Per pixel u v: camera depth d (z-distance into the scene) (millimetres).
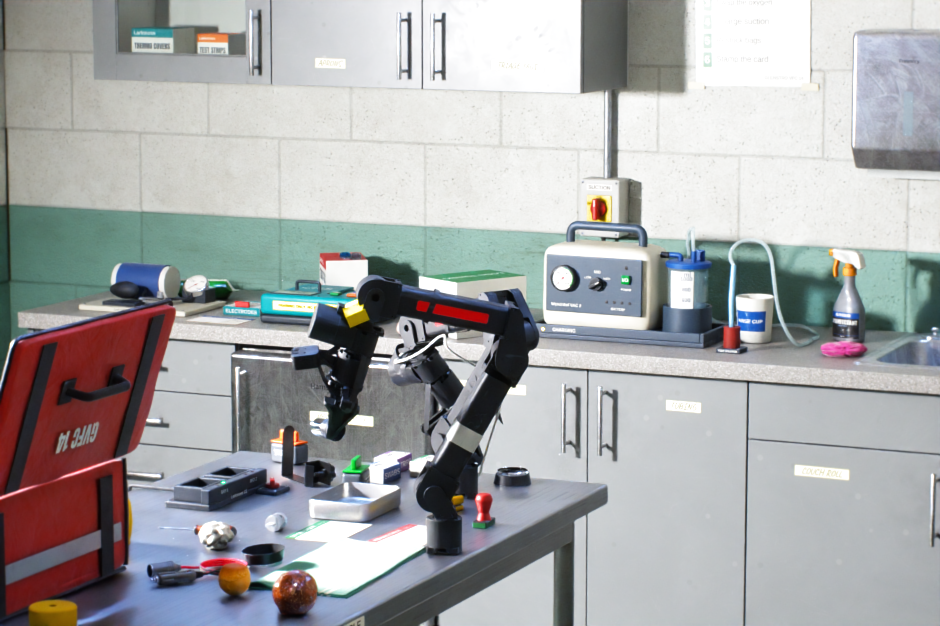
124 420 4355
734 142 6903
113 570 4442
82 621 4177
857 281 6817
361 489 5031
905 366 6230
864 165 6668
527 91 6755
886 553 6250
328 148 7375
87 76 7656
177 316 7015
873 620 6284
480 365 4964
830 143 6800
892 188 6751
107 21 7221
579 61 6689
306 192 7419
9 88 7767
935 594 6215
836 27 6756
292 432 5235
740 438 6360
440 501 4584
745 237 6922
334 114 7355
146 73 7193
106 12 7219
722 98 6901
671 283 6571
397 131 7284
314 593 4206
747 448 6366
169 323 4381
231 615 4214
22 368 4005
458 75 6826
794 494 6323
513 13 6744
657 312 6616
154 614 4219
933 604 6220
